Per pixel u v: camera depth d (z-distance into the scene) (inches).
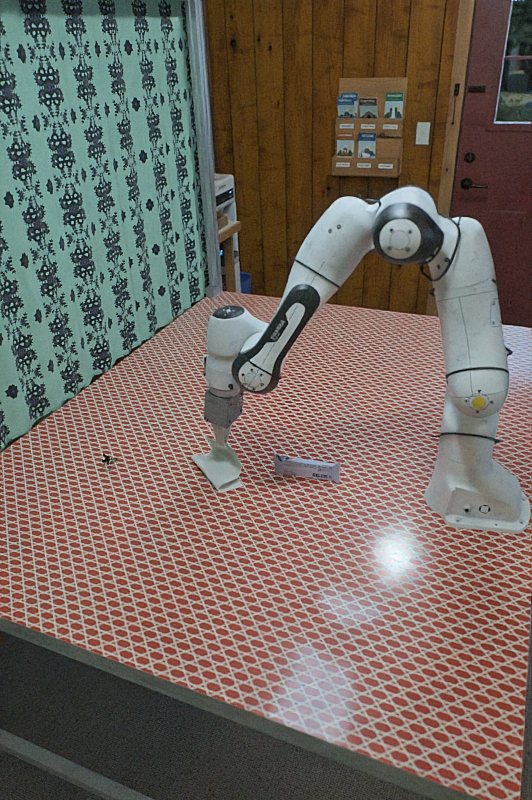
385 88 132.52
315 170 147.40
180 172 86.72
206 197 92.03
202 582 46.89
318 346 81.52
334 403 68.85
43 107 61.03
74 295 69.99
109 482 57.92
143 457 61.21
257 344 46.73
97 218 71.61
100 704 71.69
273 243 161.08
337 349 80.55
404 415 66.21
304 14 131.74
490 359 43.35
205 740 67.59
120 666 41.38
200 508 54.27
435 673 39.60
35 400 67.30
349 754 35.86
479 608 43.90
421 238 39.62
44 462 61.06
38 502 55.76
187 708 70.89
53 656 77.53
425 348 79.91
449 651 40.96
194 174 89.98
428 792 35.34
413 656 40.72
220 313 50.01
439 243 40.62
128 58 71.68
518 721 36.68
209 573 47.65
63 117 63.13
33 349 65.27
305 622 43.38
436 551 48.83
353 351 79.88
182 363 78.62
